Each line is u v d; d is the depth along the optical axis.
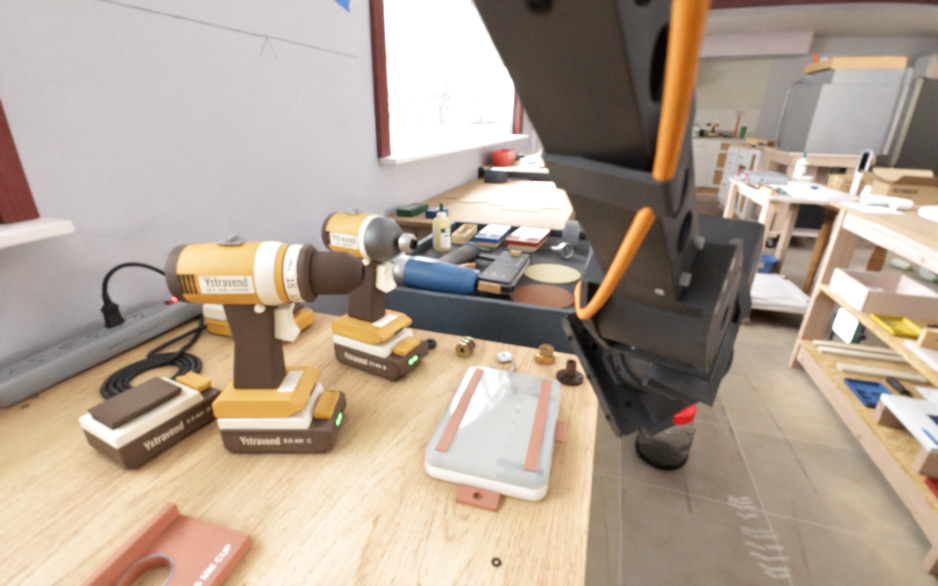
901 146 5.662
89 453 0.469
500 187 2.300
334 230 0.574
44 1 0.588
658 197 0.118
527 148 4.135
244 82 0.933
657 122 0.114
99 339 0.635
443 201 1.908
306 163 1.163
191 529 0.370
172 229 0.821
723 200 5.895
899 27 5.705
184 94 0.807
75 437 0.493
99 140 0.681
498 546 0.370
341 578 0.343
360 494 0.422
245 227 0.992
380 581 0.341
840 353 2.038
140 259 0.769
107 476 0.439
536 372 0.627
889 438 1.508
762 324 2.745
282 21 1.012
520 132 3.684
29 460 0.458
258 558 0.358
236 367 0.451
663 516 1.412
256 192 1.009
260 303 0.421
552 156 0.134
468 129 2.608
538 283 0.913
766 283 2.939
